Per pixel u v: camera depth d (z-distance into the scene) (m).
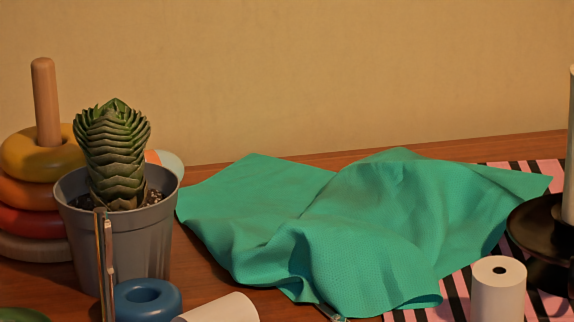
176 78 1.617
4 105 1.597
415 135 1.687
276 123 1.655
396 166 1.507
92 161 1.356
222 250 1.424
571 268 1.289
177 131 1.639
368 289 1.362
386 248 1.382
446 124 1.688
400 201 1.483
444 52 1.657
